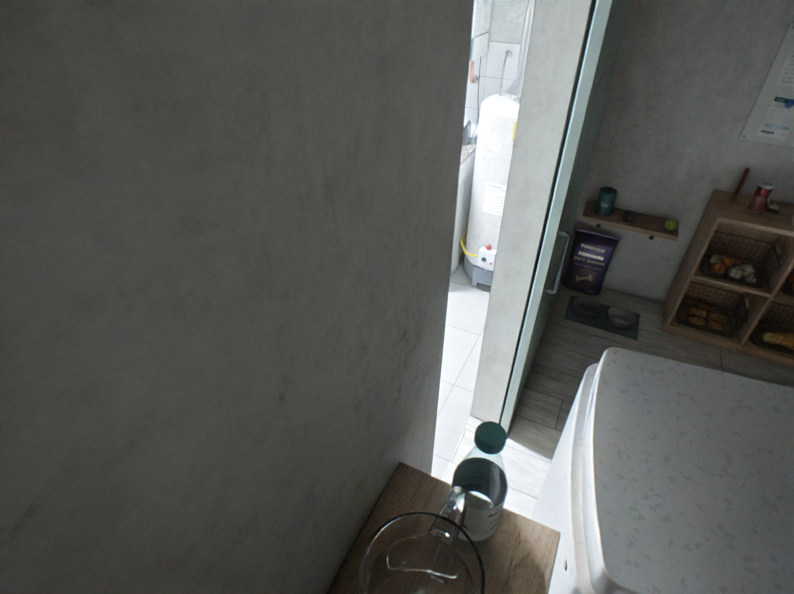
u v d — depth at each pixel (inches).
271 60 8.89
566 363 105.98
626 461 43.57
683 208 109.25
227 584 12.84
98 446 7.71
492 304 75.69
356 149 12.73
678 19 90.61
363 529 23.44
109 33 6.08
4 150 5.38
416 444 29.68
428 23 14.59
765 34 86.04
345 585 21.35
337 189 12.41
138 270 7.50
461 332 113.97
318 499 17.21
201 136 7.90
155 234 7.60
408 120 15.24
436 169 18.95
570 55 51.34
